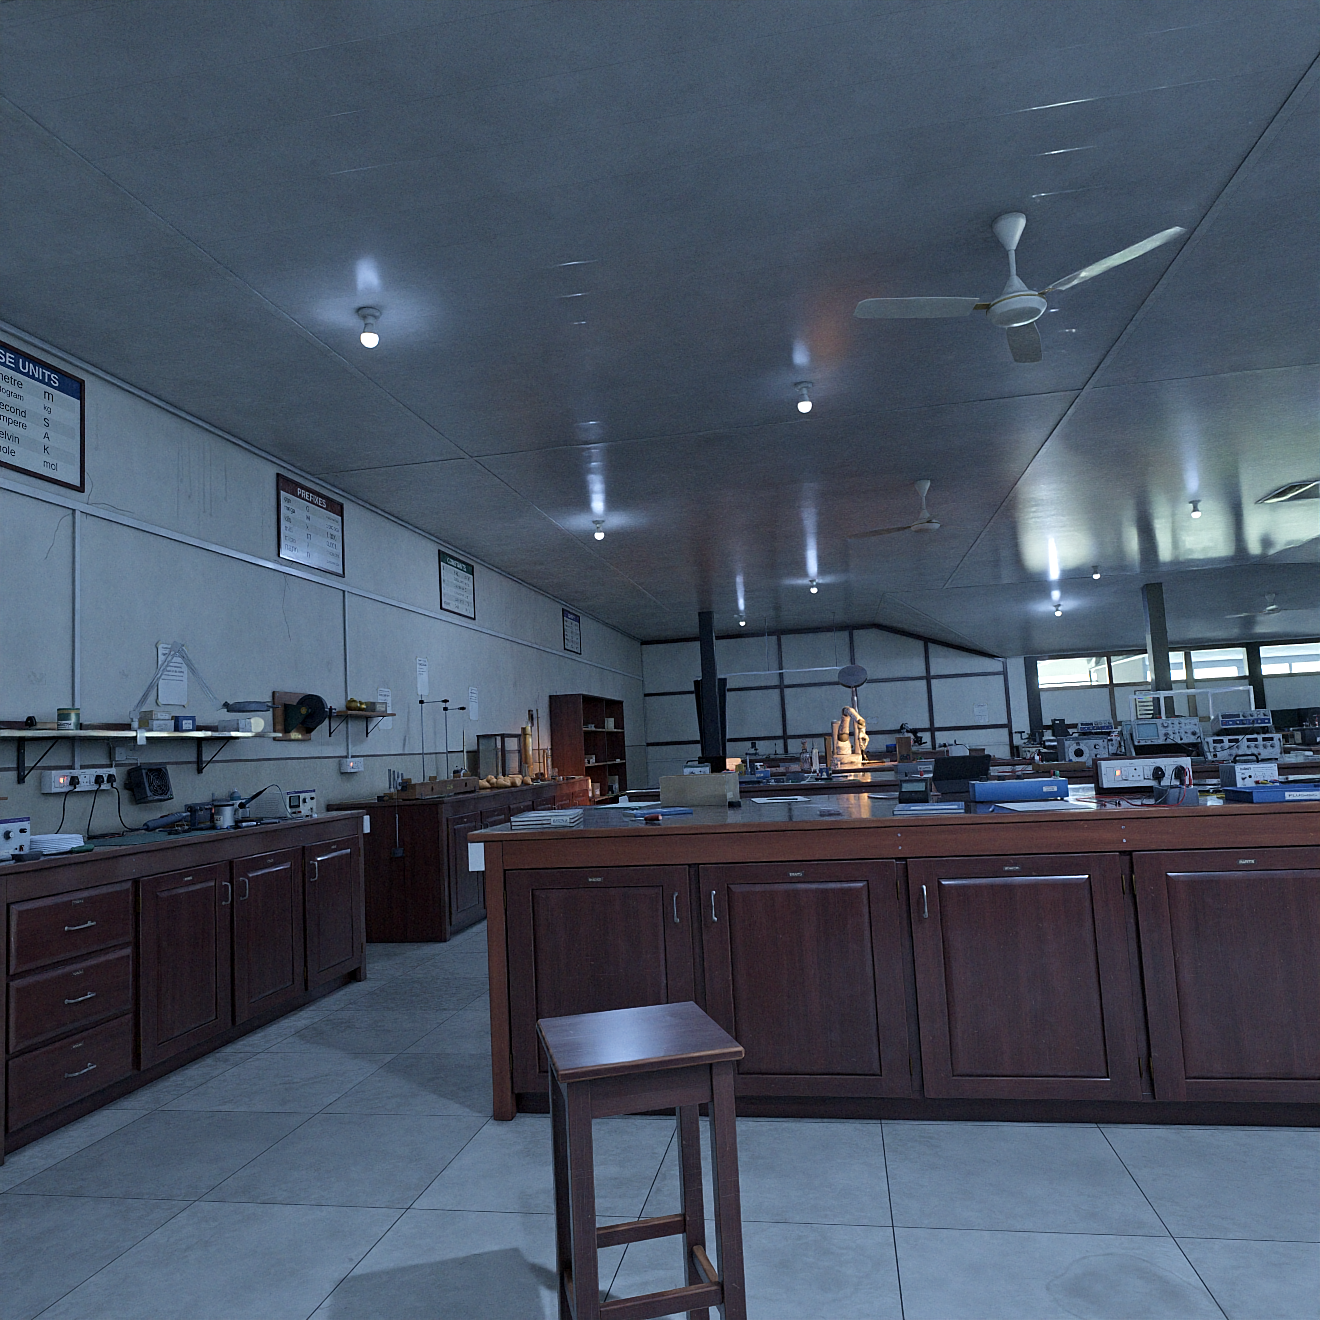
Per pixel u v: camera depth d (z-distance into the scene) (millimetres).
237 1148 2849
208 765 4987
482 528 7819
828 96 2780
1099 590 12539
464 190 3147
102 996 3214
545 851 3000
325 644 6224
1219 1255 2010
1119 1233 2117
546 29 2466
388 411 5097
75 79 2555
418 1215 2371
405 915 5952
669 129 2891
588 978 2940
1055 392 5329
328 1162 2715
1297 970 2587
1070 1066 2671
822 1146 2649
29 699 3905
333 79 2606
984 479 7110
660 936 2913
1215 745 5294
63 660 4092
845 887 2822
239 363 4397
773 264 3742
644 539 8547
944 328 4417
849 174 3170
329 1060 3651
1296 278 4096
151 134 2791
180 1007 3581
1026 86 2781
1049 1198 2290
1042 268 3889
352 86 2636
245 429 5255
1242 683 14770
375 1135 2893
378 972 5134
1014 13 2495
